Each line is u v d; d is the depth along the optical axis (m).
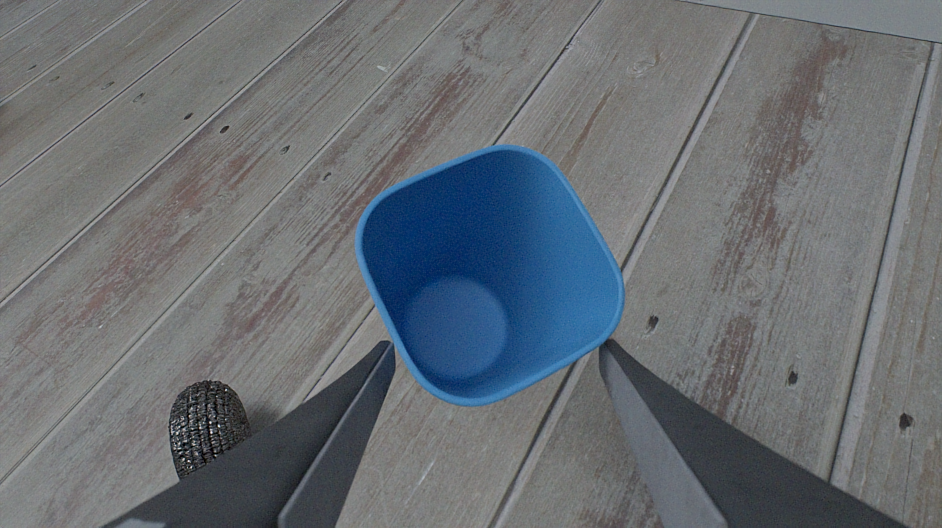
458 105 0.553
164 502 0.080
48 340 0.454
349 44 0.647
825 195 0.426
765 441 0.330
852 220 0.410
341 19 0.682
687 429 0.100
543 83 0.554
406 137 0.536
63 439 0.399
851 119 0.467
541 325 0.199
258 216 0.503
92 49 0.730
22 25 0.802
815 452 0.322
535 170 0.161
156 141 0.592
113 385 0.420
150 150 0.584
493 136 0.519
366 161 0.525
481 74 0.577
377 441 0.364
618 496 0.324
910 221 0.402
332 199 0.502
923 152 0.436
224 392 0.336
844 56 0.513
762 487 0.080
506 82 0.563
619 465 0.334
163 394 0.409
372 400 0.132
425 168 0.508
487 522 0.326
